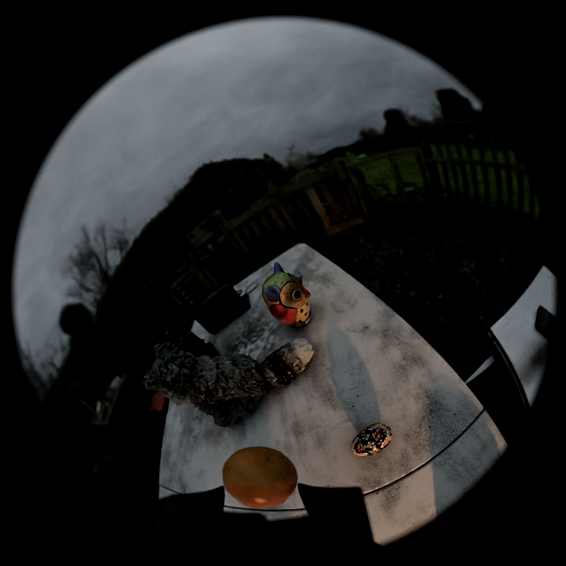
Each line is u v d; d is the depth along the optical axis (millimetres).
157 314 3180
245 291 742
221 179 3700
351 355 267
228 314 576
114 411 601
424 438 95
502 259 484
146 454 819
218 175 3562
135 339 3493
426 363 171
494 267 540
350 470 115
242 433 236
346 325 323
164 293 3019
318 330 356
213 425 274
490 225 693
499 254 524
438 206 1384
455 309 683
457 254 896
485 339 157
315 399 237
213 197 3711
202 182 3329
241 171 4611
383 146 10561
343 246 2096
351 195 1738
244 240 2498
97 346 3152
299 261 674
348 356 269
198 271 2977
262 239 2410
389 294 1144
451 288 788
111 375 3158
